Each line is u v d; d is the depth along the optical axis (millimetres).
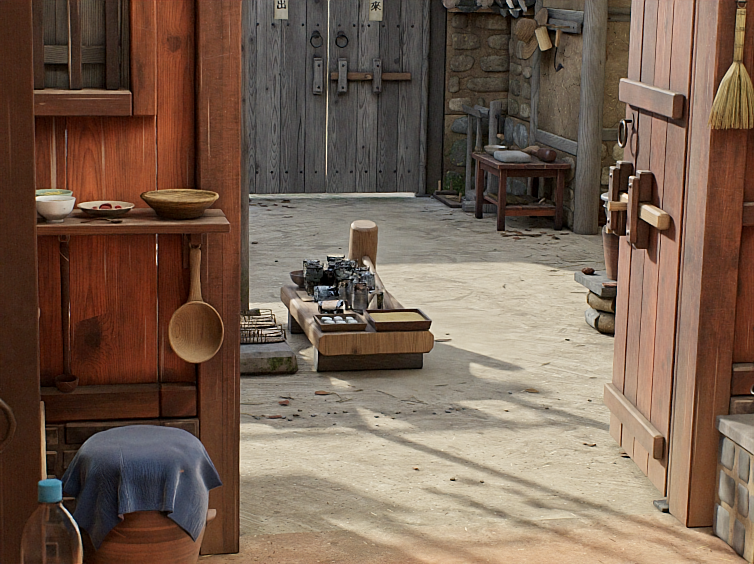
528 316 7931
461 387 6562
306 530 4866
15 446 2456
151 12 4317
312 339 6744
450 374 6768
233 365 4541
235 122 4404
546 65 11060
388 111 11818
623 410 5512
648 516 5055
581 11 10305
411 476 5403
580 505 5148
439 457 5619
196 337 4475
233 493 4618
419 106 11859
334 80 11685
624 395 5638
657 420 5225
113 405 4496
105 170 4417
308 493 5206
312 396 6376
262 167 11700
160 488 4103
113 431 4259
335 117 11741
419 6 11709
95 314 4491
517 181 11701
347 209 11274
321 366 6741
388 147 11872
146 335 4534
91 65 4447
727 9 4643
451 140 11962
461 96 11927
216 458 4586
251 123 11618
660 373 5191
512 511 5077
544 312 8031
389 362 6800
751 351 4951
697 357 4849
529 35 10867
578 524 4968
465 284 8697
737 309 4913
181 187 4473
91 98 4309
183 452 4159
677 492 5018
